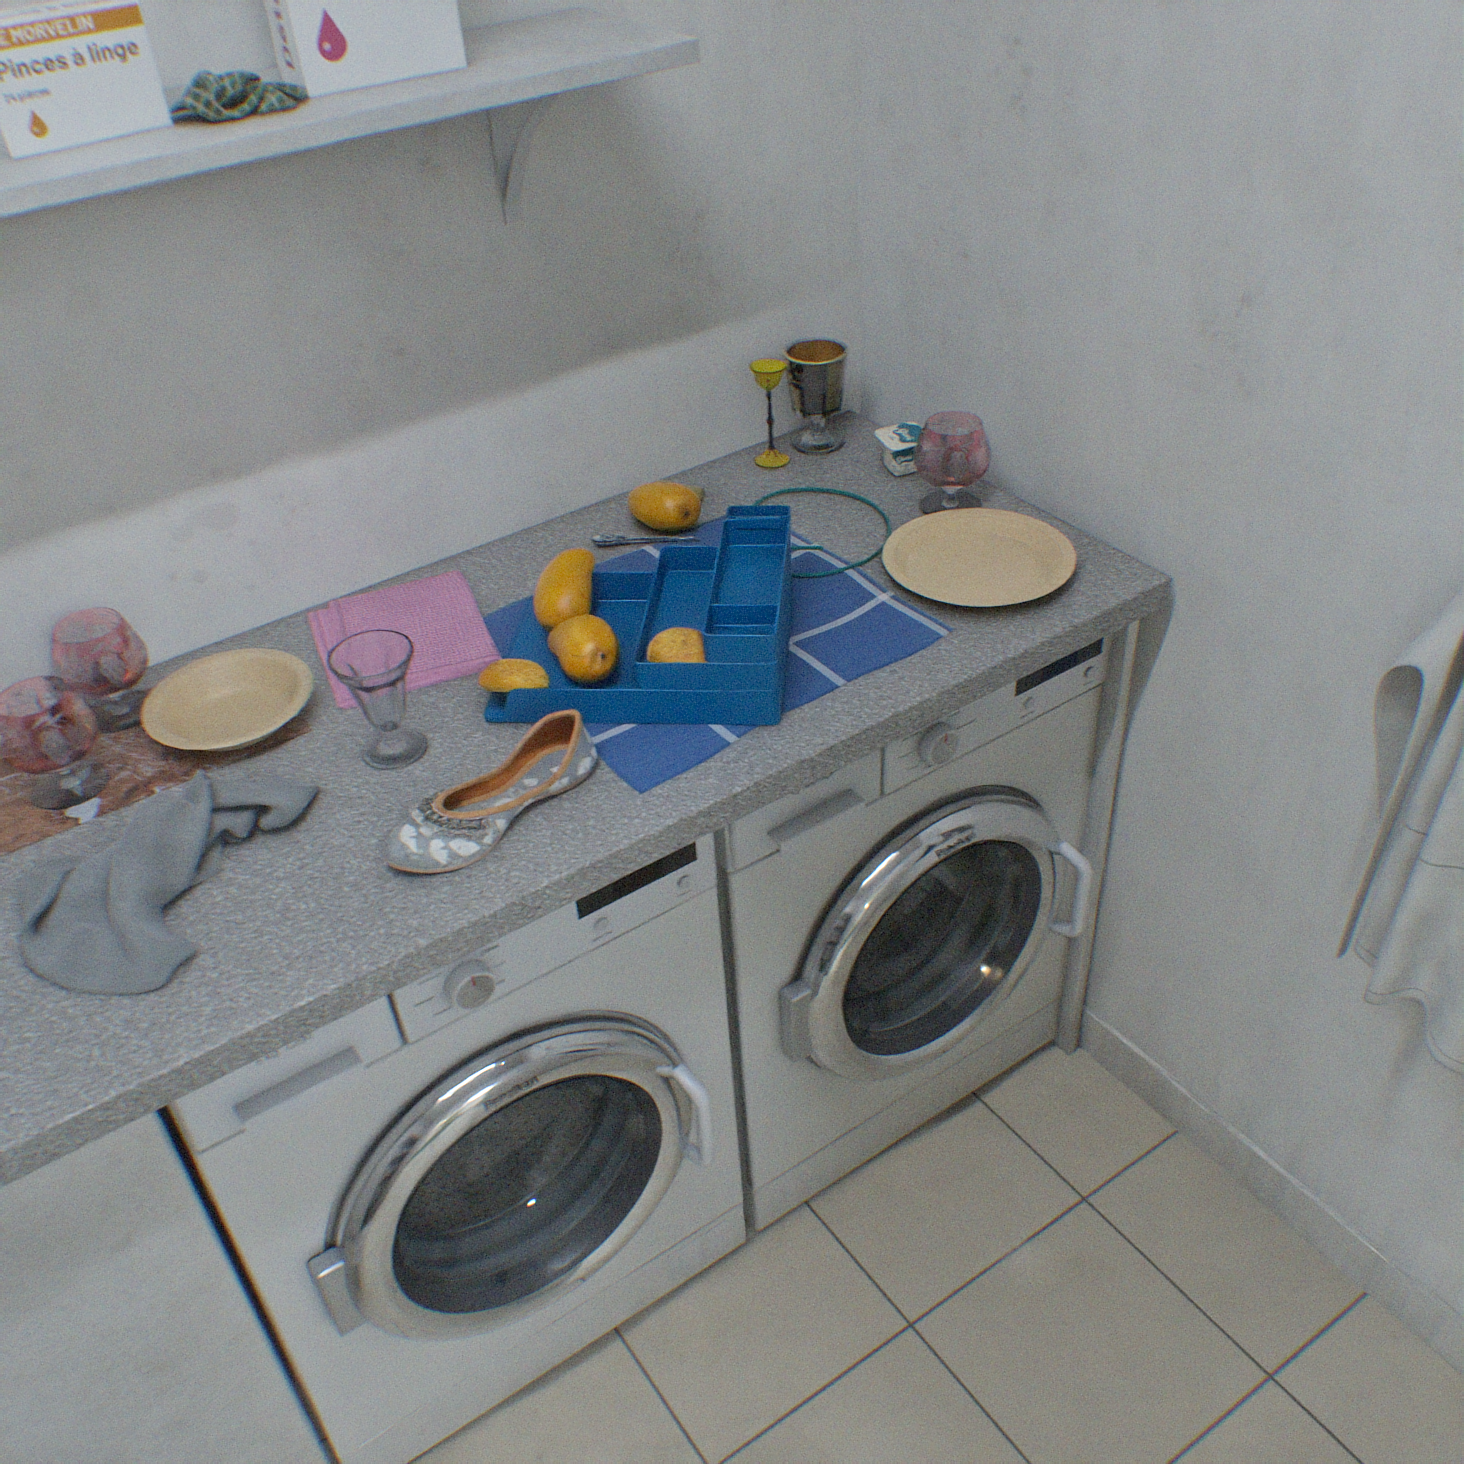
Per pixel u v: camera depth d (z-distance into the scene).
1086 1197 2.054
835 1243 2.019
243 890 1.341
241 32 1.389
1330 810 1.643
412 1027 1.403
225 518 1.625
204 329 1.508
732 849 1.564
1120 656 1.784
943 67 1.696
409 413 1.693
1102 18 1.479
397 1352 1.660
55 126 1.199
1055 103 1.575
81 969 1.266
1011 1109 2.183
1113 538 1.767
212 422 1.562
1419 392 1.345
